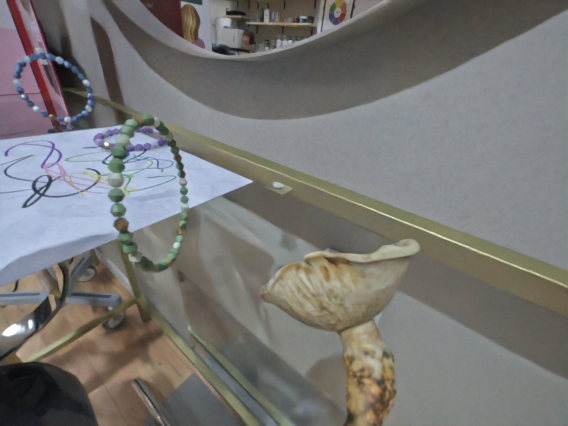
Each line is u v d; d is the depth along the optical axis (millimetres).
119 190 84
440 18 165
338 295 76
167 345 883
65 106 353
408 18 175
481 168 180
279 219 332
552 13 137
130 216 162
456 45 165
